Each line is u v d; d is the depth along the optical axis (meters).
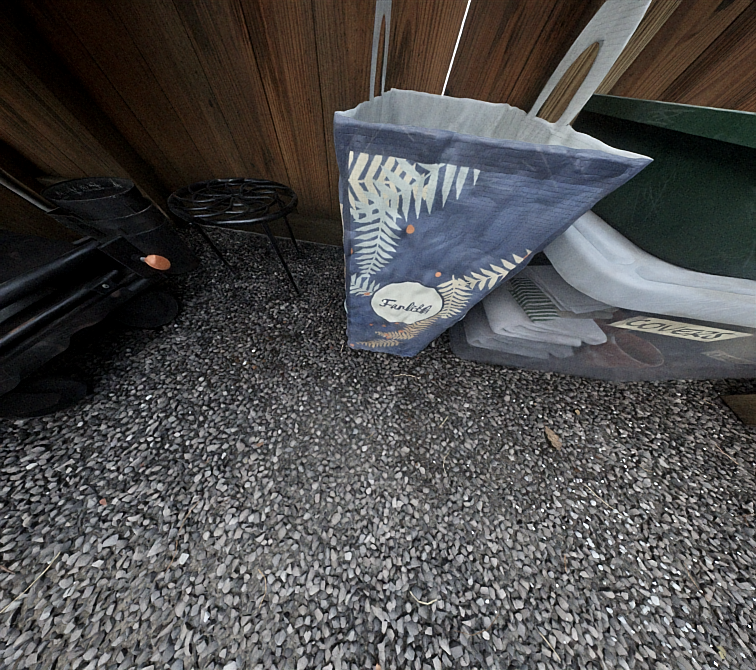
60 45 0.378
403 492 0.313
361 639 0.232
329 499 0.299
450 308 0.245
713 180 0.133
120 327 0.449
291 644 0.226
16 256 0.280
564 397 0.432
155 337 0.441
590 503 0.325
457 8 0.281
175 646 0.216
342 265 0.652
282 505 0.295
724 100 0.314
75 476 0.296
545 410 0.411
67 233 0.452
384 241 0.165
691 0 0.251
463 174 0.113
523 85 0.333
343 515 0.294
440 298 0.227
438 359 0.467
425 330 0.314
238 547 0.265
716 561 0.295
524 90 0.337
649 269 0.142
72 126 0.445
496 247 0.154
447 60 0.322
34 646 0.210
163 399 0.365
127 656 0.213
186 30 0.340
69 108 0.419
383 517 0.294
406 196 0.128
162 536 0.265
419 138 0.101
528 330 0.395
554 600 0.261
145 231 0.439
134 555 0.252
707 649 0.246
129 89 0.421
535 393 0.432
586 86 0.143
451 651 0.229
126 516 0.274
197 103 0.424
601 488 0.337
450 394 0.417
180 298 0.510
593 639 0.245
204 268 0.584
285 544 0.271
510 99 0.349
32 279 0.256
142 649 0.216
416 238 0.156
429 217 0.140
